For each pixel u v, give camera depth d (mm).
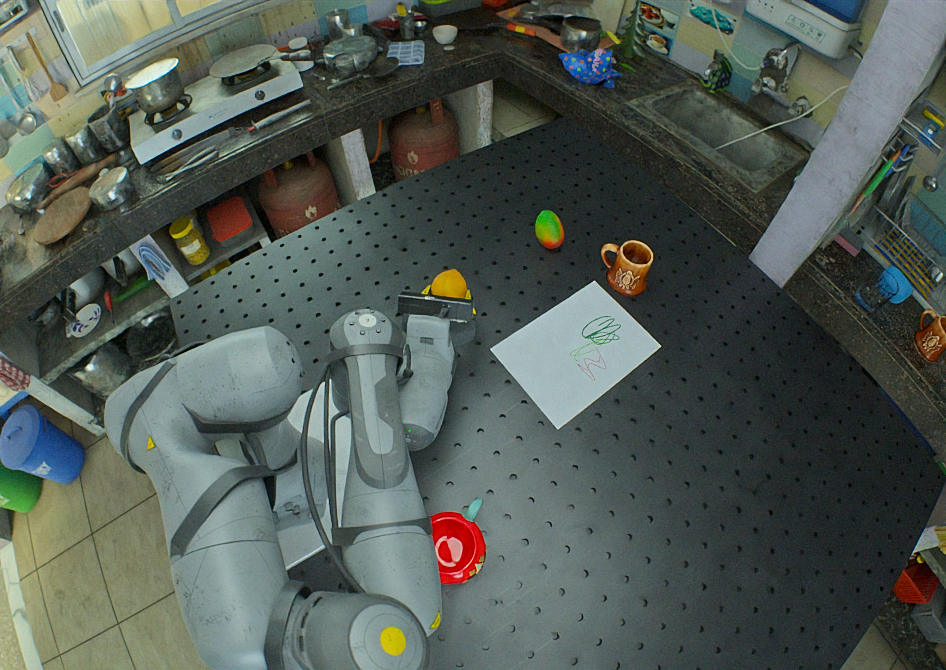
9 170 1152
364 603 329
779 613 604
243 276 1013
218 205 1591
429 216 1101
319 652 288
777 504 709
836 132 700
